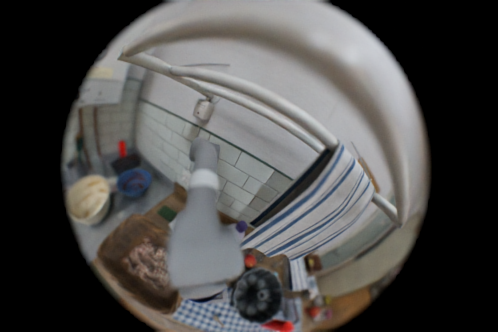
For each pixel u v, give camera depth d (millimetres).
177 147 406
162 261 190
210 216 87
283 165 355
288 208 143
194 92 304
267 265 398
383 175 239
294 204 137
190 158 202
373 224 361
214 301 99
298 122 116
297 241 175
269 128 315
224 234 80
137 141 471
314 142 205
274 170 360
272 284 274
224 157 379
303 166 340
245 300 193
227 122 333
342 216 143
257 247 233
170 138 397
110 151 297
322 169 151
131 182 348
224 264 56
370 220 333
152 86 306
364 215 352
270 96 106
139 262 131
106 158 273
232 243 73
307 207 149
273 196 404
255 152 357
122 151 362
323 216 140
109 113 195
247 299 196
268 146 340
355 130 235
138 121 402
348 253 564
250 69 242
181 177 476
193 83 178
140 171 391
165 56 226
